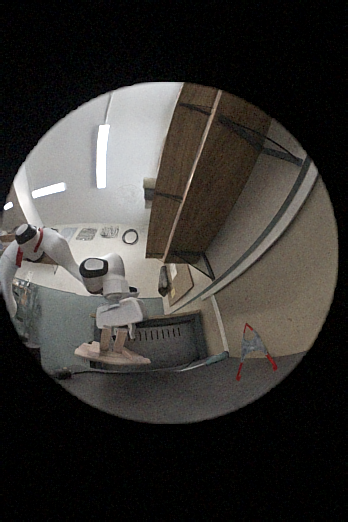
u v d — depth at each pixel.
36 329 0.470
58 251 0.276
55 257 0.269
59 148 0.623
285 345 0.091
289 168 0.098
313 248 0.085
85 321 0.964
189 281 0.677
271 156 0.133
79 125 0.482
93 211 1.963
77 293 1.160
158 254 1.449
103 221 2.232
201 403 0.058
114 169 1.419
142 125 0.880
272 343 0.132
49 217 1.600
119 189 1.755
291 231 0.144
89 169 1.252
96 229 2.033
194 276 0.649
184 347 0.422
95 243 1.839
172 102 0.547
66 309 0.941
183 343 0.437
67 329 0.773
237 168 0.225
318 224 0.066
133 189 1.824
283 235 0.169
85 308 1.077
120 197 1.893
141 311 0.256
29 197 0.862
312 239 0.087
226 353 0.251
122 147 1.134
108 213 2.108
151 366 0.324
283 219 0.155
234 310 0.317
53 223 1.775
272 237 0.193
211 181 0.266
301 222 0.112
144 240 2.204
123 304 0.276
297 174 0.083
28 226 0.169
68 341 0.672
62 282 1.151
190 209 0.342
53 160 0.731
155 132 1.022
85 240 1.815
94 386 0.086
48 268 1.159
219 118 0.106
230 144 0.166
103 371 0.193
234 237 0.355
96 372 0.168
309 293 0.083
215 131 0.141
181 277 0.811
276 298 0.173
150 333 0.445
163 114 0.748
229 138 0.151
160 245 1.327
